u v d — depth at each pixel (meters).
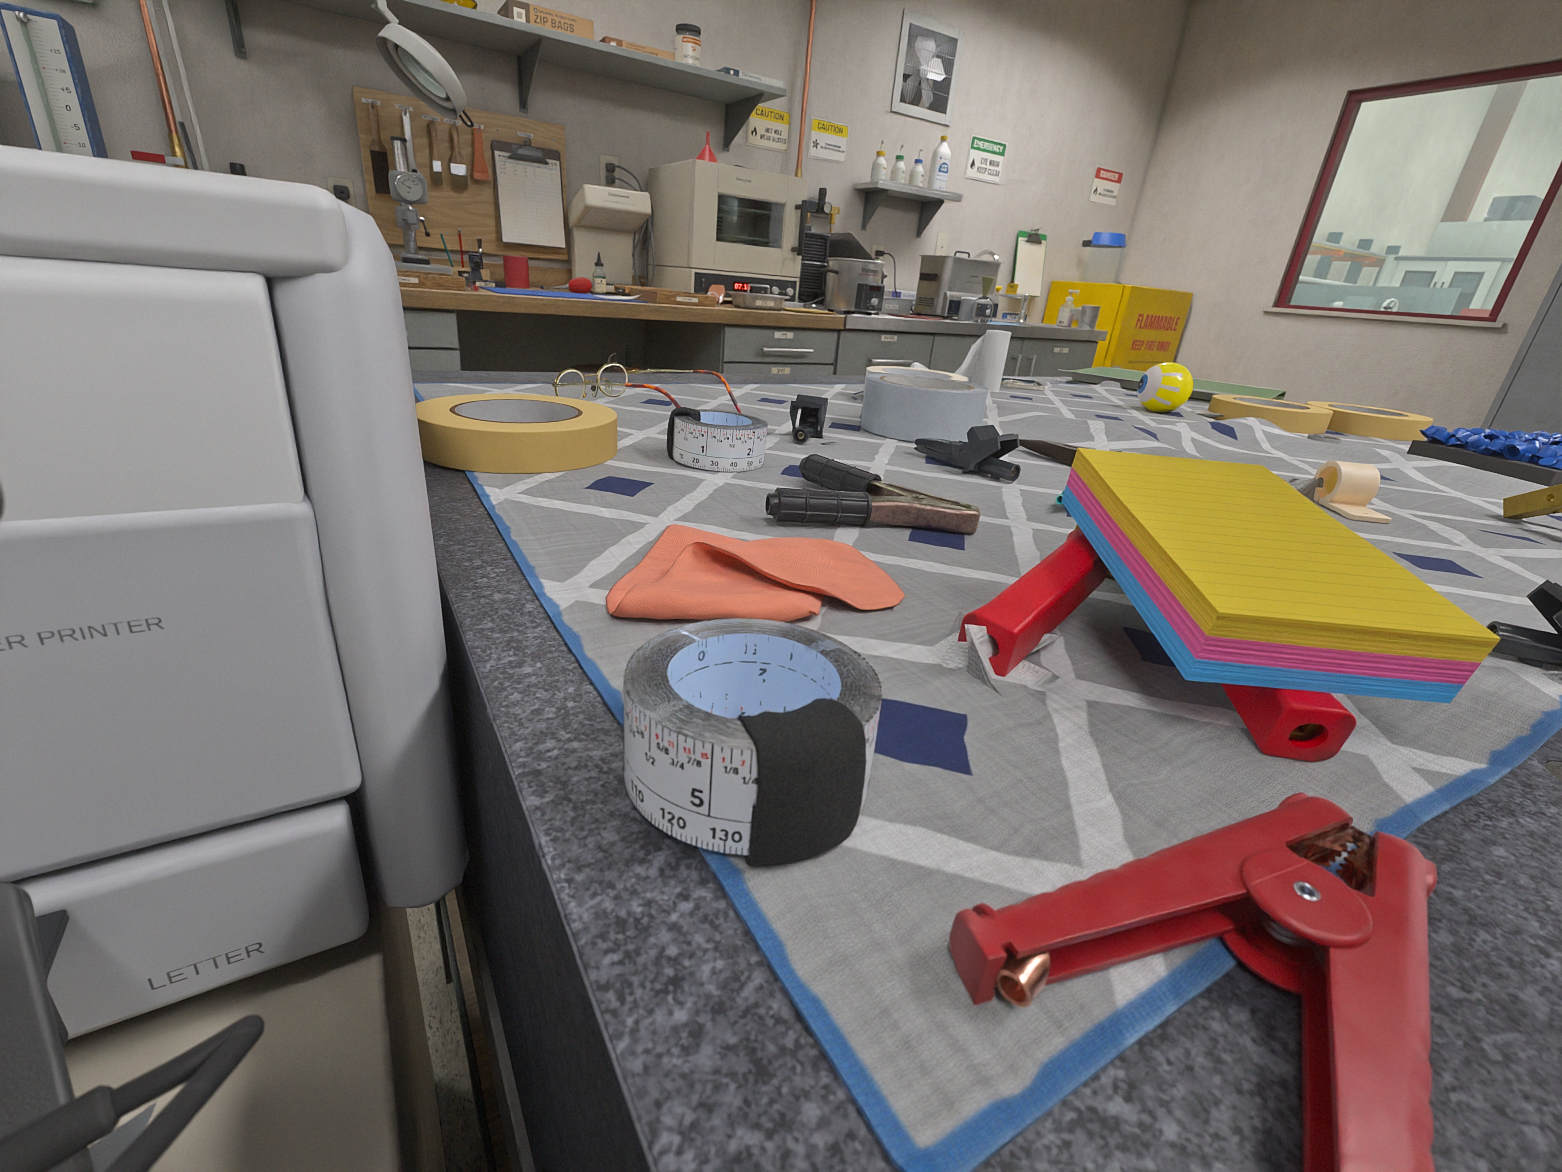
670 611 0.249
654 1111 0.109
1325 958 0.135
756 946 0.137
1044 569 0.263
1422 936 0.132
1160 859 0.144
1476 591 0.362
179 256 0.169
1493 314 2.905
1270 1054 0.126
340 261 0.185
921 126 3.158
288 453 0.189
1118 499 0.250
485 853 0.270
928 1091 0.113
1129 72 3.652
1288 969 0.138
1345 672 0.200
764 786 0.142
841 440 0.582
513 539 0.319
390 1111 0.217
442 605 0.290
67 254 0.160
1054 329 3.006
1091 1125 0.112
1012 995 0.126
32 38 1.605
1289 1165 0.109
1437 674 0.198
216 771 0.207
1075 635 0.275
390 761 0.234
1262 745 0.208
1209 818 0.181
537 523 0.341
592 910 0.141
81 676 0.182
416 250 2.244
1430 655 0.195
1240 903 0.149
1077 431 0.666
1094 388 1.112
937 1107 0.111
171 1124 0.098
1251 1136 0.113
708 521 0.365
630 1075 0.113
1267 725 0.207
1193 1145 0.111
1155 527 0.232
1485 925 0.158
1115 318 3.632
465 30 2.093
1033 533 0.391
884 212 3.227
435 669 0.231
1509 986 0.143
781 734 0.144
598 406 0.497
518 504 0.365
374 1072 0.226
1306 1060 0.121
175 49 1.562
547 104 2.402
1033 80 3.369
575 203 2.405
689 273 2.408
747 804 0.148
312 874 0.230
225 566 0.189
